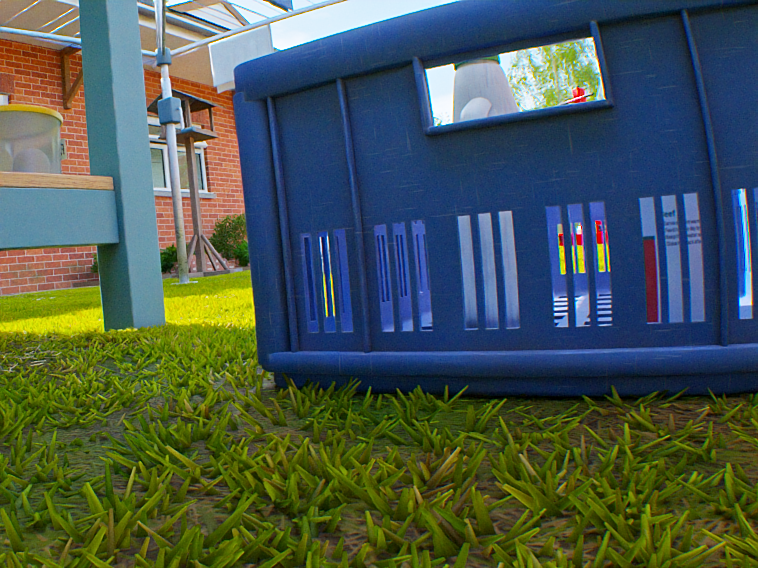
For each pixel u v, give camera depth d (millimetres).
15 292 6092
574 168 243
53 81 6554
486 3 255
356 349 330
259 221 359
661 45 205
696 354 203
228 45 3969
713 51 188
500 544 135
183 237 3221
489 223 405
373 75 308
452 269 289
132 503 192
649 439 178
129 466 234
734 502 114
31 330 997
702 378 206
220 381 414
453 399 272
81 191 758
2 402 374
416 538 148
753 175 183
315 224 341
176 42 6789
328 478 198
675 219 251
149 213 828
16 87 6184
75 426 319
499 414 249
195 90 8394
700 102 196
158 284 834
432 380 300
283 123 349
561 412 233
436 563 127
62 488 219
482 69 430
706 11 187
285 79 337
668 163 211
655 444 172
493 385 278
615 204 231
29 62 6315
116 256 809
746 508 107
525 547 120
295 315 352
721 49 185
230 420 285
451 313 291
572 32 234
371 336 323
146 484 215
